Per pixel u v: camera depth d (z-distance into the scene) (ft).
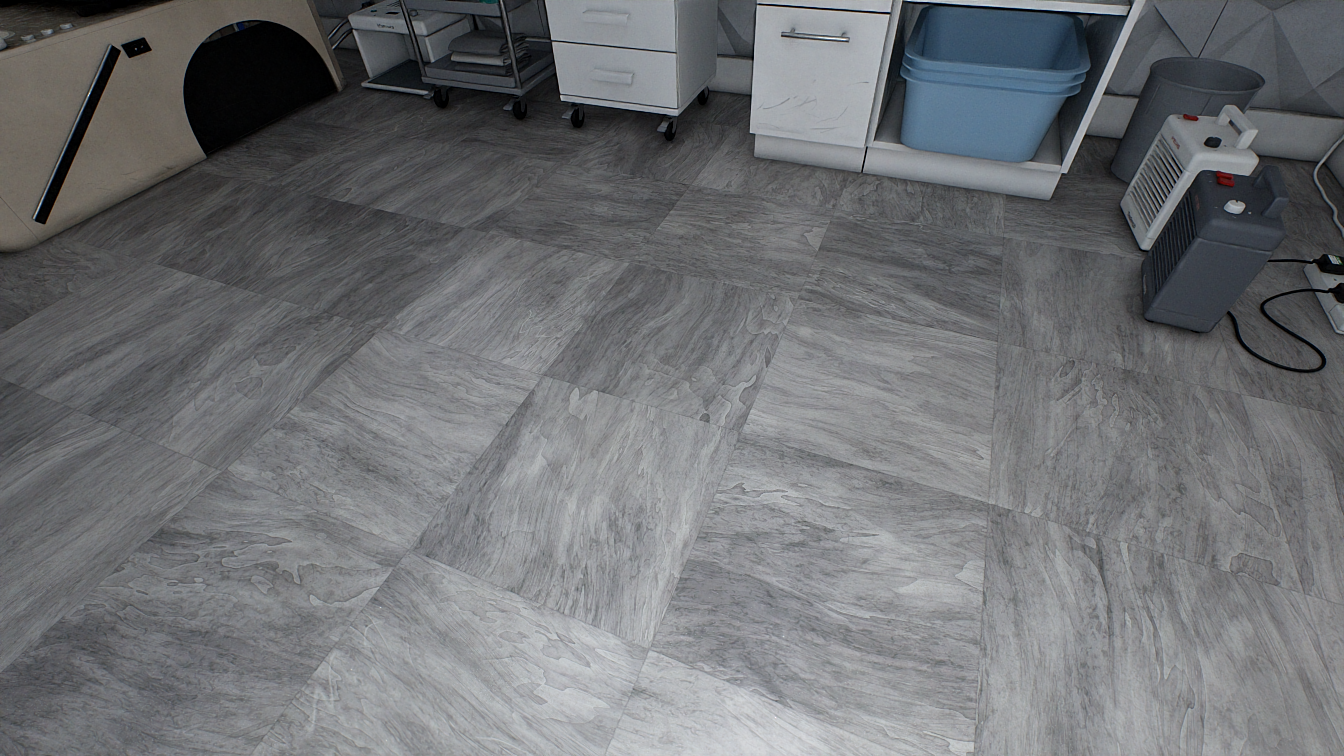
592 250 5.047
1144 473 3.317
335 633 2.861
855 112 5.254
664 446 3.572
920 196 5.463
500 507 3.318
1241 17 5.245
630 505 3.296
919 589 2.906
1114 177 5.575
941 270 4.676
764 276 4.706
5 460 3.683
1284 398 3.653
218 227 5.539
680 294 4.586
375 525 3.267
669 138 6.366
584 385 3.949
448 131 6.838
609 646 2.772
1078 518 3.140
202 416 3.880
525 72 6.784
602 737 2.513
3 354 4.387
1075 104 5.073
